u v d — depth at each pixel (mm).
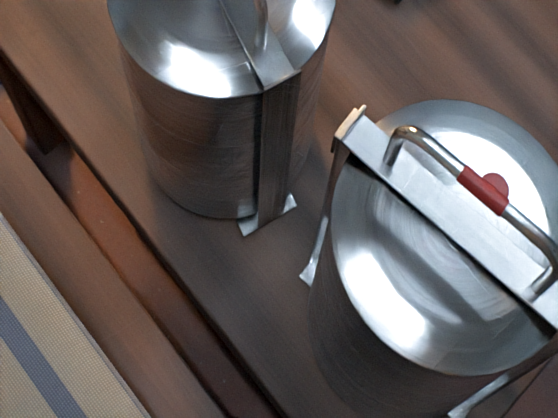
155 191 576
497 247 386
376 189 398
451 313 380
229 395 950
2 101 1056
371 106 606
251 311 551
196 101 421
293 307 554
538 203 400
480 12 637
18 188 550
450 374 375
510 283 380
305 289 558
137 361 517
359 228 392
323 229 517
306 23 428
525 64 624
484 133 411
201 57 416
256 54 413
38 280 468
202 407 510
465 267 387
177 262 560
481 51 626
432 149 358
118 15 425
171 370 516
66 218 545
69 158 1035
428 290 383
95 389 441
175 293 985
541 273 369
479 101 612
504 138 412
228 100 419
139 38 421
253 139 464
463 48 626
